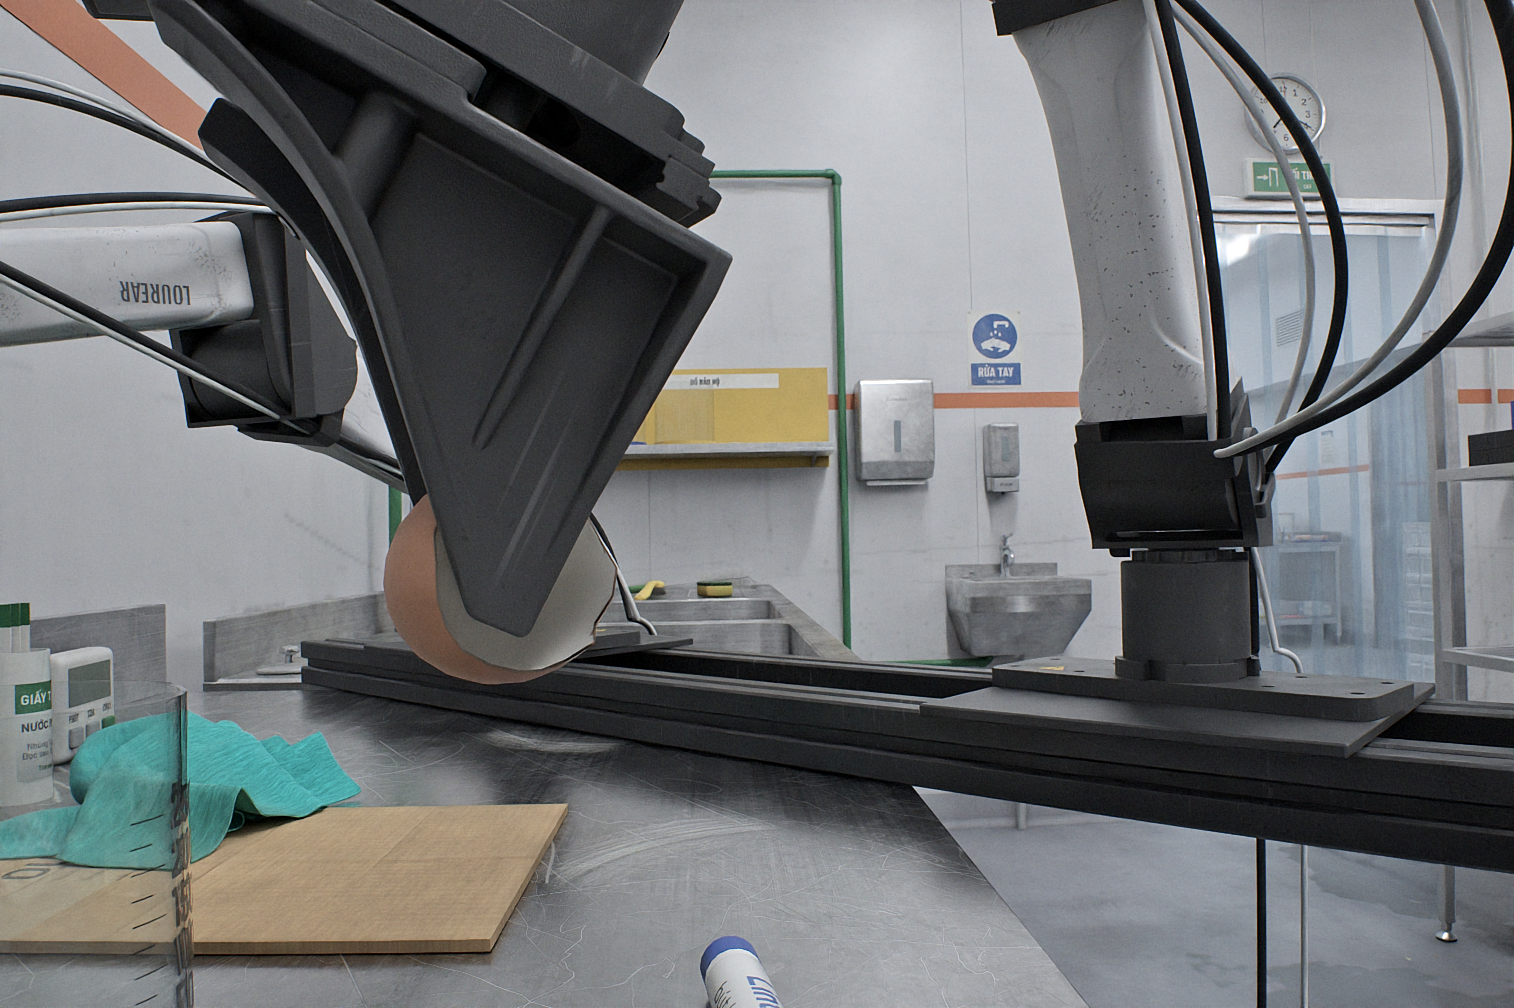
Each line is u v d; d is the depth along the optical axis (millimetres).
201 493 1181
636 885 406
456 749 679
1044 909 2903
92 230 537
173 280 575
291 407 636
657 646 885
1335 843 420
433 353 191
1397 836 406
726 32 3823
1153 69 449
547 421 199
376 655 914
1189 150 431
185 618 1138
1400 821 405
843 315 3760
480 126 174
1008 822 3767
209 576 1197
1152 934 2690
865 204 3825
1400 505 12531
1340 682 498
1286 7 3924
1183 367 481
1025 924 2795
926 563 3793
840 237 3764
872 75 3842
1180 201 481
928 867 420
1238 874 3134
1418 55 3943
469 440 195
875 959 329
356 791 551
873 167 3831
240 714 827
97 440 974
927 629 3785
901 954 333
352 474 1697
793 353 3796
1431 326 3963
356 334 245
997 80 3863
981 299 3833
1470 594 3882
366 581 1756
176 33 163
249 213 603
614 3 207
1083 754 493
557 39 191
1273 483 517
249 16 164
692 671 839
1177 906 2886
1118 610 3818
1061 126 472
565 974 321
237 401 645
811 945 342
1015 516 3813
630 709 709
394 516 1781
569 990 310
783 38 3832
